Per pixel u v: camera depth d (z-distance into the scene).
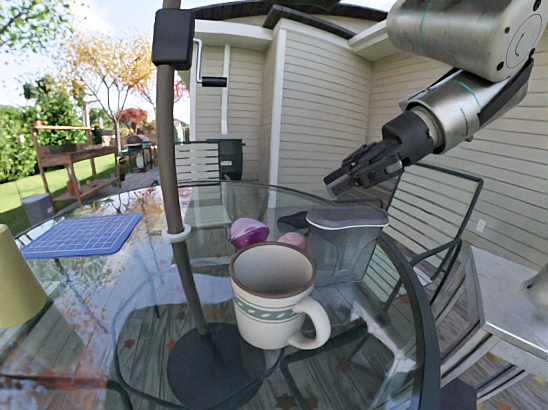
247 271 0.205
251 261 0.205
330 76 2.129
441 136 0.192
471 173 1.285
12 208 1.754
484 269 0.282
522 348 0.123
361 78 2.265
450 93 0.164
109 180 2.816
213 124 2.556
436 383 0.114
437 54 0.166
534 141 0.730
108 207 0.496
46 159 1.487
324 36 1.873
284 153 2.361
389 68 1.955
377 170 0.207
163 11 0.205
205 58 2.122
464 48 0.122
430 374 0.125
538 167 0.732
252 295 0.136
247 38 1.931
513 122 0.846
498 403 0.346
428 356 0.145
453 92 0.162
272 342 0.161
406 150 0.208
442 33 0.135
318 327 0.127
